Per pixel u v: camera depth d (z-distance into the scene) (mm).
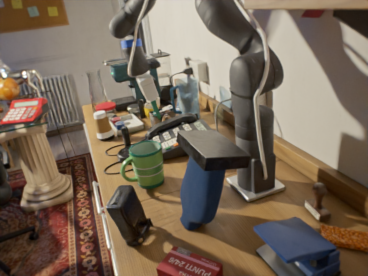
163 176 874
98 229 2105
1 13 3157
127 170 959
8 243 2070
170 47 1804
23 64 3399
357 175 705
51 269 1822
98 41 3578
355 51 633
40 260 1897
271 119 708
